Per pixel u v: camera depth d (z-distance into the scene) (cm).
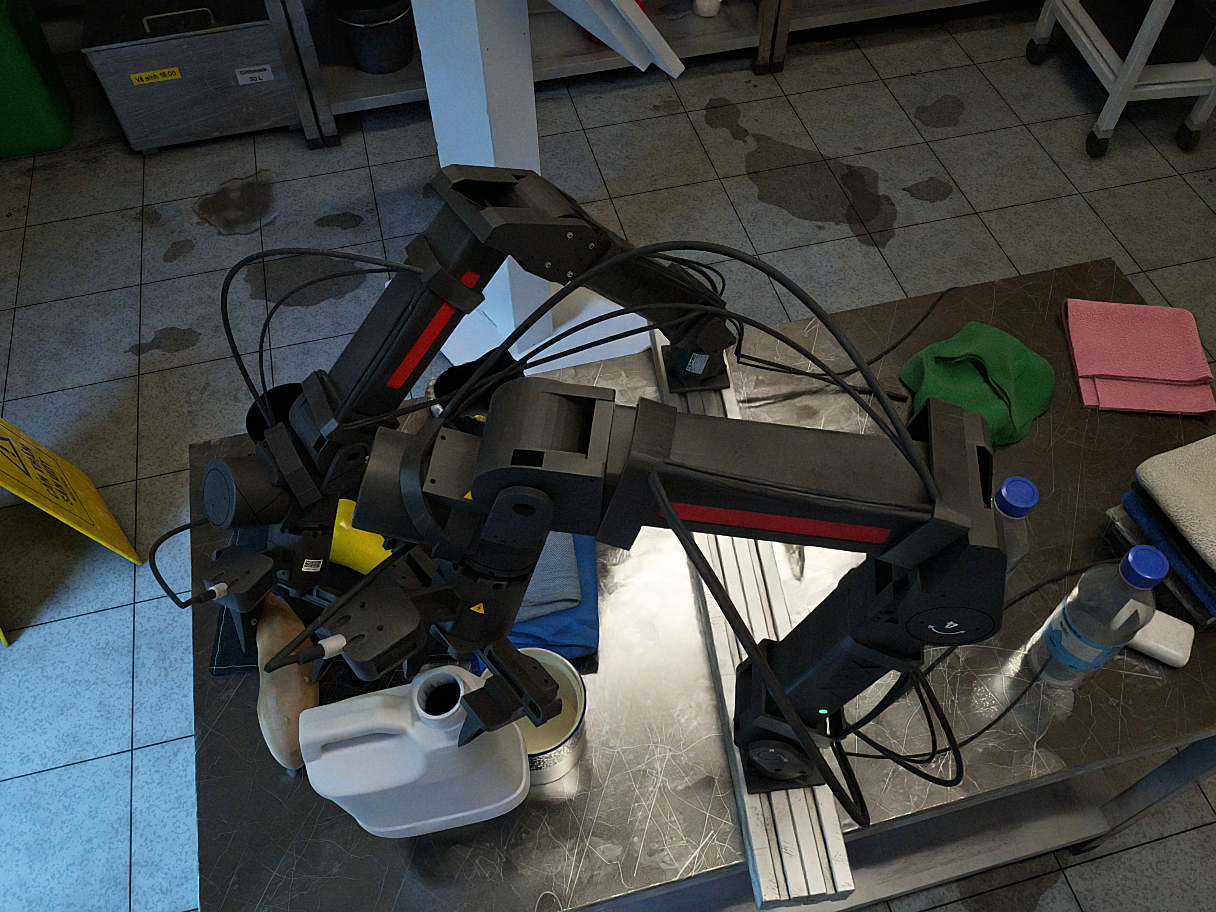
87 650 185.5
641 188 259.6
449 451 56.0
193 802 169.0
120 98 253.2
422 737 68.2
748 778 86.6
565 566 99.5
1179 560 99.3
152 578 194.3
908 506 48.5
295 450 83.8
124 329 232.7
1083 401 115.7
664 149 268.8
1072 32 265.9
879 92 282.7
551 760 86.2
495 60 164.5
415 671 71.1
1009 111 277.2
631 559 104.6
